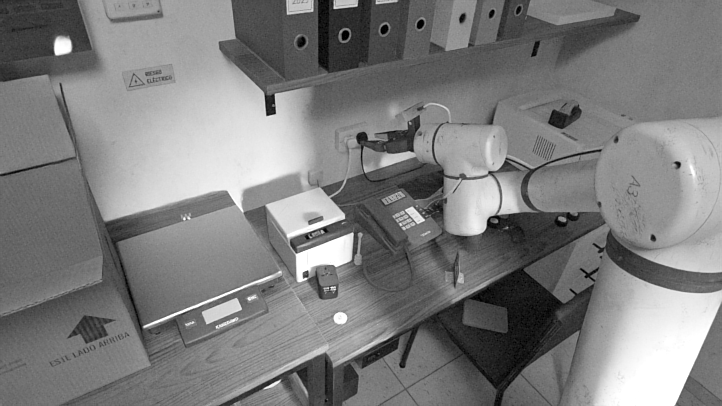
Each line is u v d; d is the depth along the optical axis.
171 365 0.855
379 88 1.427
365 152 1.551
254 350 0.891
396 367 1.832
